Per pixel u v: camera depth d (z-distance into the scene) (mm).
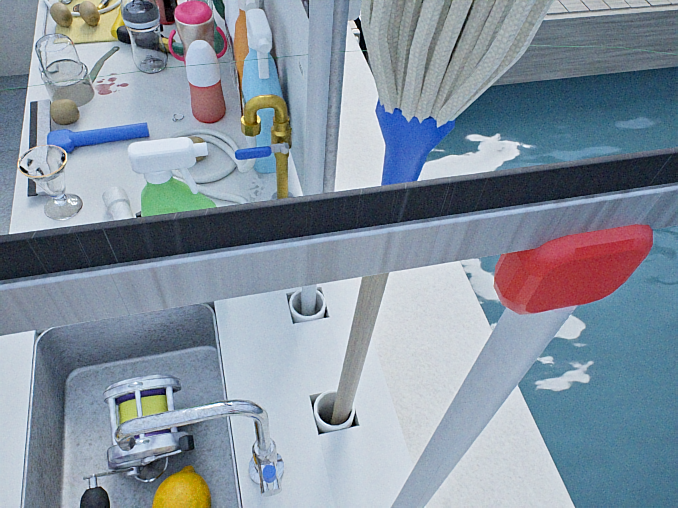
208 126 1109
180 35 1078
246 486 704
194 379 919
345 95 1327
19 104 2417
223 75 1212
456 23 298
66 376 902
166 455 773
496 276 214
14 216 942
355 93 1334
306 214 151
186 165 696
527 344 238
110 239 140
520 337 237
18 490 684
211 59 1019
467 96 339
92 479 730
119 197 933
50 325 158
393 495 708
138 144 681
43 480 746
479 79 322
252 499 695
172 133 1074
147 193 723
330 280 175
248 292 169
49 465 776
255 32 844
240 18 979
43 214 948
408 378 895
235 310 858
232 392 777
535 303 209
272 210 146
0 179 2147
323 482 712
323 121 617
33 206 957
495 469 816
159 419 537
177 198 730
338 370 808
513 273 201
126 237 141
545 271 192
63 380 893
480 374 275
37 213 949
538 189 168
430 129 372
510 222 174
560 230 184
